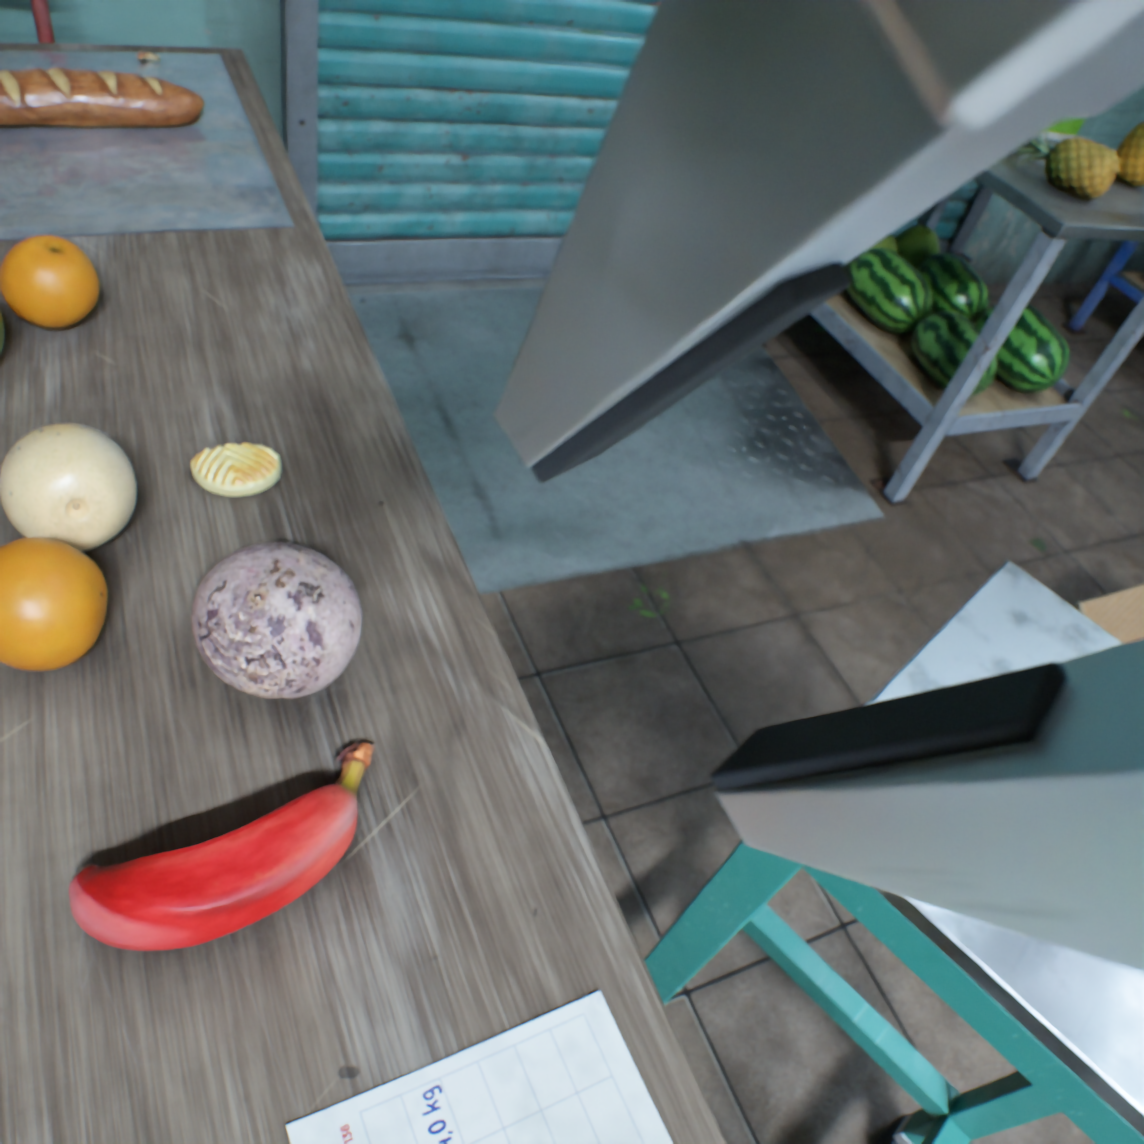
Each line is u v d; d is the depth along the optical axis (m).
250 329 0.692
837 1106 1.150
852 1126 1.135
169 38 1.664
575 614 1.679
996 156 0.054
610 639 1.653
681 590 1.779
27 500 0.453
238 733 0.448
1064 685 0.062
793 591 1.838
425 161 2.021
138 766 0.424
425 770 0.455
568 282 0.065
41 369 0.612
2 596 0.401
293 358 0.676
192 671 0.468
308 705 0.468
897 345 2.196
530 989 0.389
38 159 0.826
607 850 1.354
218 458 0.562
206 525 0.541
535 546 1.770
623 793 1.430
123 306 0.683
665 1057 0.379
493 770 0.463
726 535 1.916
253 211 0.826
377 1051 0.359
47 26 1.308
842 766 0.070
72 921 0.369
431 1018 0.372
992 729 0.059
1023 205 1.632
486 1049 0.366
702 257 0.054
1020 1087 0.864
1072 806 0.052
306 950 0.381
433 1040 0.366
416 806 0.440
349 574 0.536
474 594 0.545
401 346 2.043
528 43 1.897
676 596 1.762
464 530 1.753
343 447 0.615
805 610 1.808
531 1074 0.363
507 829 0.441
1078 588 2.046
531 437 0.078
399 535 0.567
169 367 0.640
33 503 0.453
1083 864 0.053
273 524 0.553
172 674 0.464
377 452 0.618
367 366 0.686
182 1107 0.330
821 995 1.056
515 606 1.664
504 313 2.213
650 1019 0.389
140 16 1.615
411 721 0.474
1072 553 2.139
